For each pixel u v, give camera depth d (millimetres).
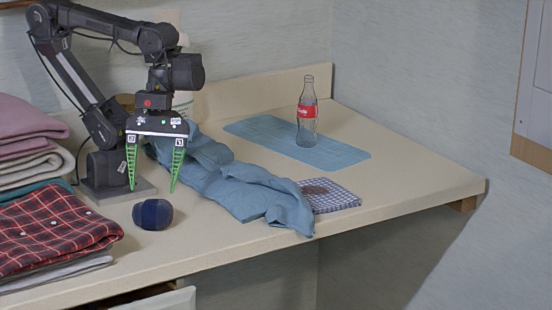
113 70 3106
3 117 2725
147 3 3096
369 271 3518
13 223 2551
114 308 2522
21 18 2921
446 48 3089
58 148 2741
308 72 3402
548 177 2891
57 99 3045
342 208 2839
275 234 2713
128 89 3148
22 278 2459
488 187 3061
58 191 2650
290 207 2782
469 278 3180
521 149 2919
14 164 2689
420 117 3217
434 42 3120
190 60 2655
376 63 3320
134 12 3084
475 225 3124
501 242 3060
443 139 3161
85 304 2720
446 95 3121
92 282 2489
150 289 2730
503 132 2983
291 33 3377
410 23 3180
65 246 2461
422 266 3324
